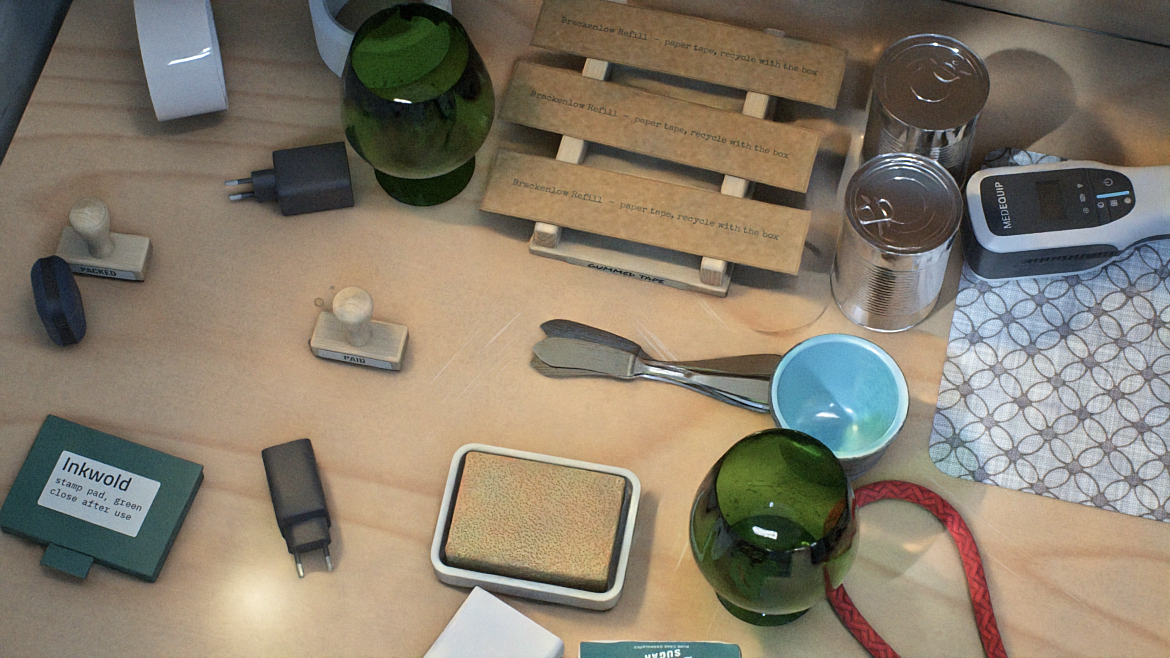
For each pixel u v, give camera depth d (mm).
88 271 1584
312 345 1548
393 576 1492
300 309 1581
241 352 1566
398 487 1521
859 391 1522
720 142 1600
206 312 1581
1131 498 1513
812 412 1532
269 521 1510
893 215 1489
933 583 1488
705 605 1482
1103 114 1650
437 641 1445
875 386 1506
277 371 1560
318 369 1560
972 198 1554
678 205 1577
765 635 1472
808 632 1473
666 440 1535
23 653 1470
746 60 1631
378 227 1610
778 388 1479
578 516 1474
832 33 1683
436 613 1480
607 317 1577
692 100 1645
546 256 1596
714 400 1548
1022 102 1655
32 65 1786
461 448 1507
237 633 1475
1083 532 1503
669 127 1605
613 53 1634
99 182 1628
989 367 1557
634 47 1636
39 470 1510
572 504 1478
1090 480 1519
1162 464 1524
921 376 1556
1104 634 1472
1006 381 1552
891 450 1531
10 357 1566
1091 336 1567
